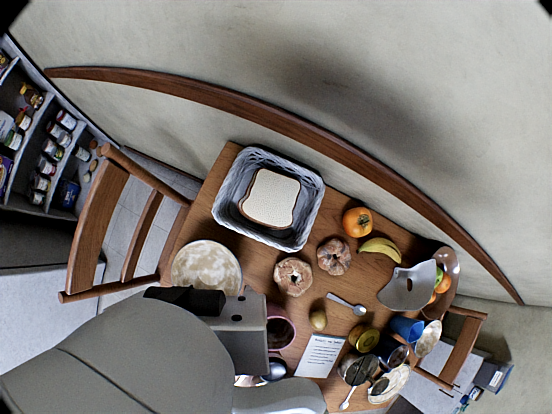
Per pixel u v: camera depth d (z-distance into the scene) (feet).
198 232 1.350
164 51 0.624
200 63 0.705
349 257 1.476
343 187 1.520
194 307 0.327
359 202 1.658
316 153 1.213
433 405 2.120
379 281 1.581
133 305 0.191
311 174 1.342
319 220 1.533
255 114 0.958
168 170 3.615
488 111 0.331
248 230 1.226
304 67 0.603
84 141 2.722
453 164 0.676
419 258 1.706
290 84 0.722
